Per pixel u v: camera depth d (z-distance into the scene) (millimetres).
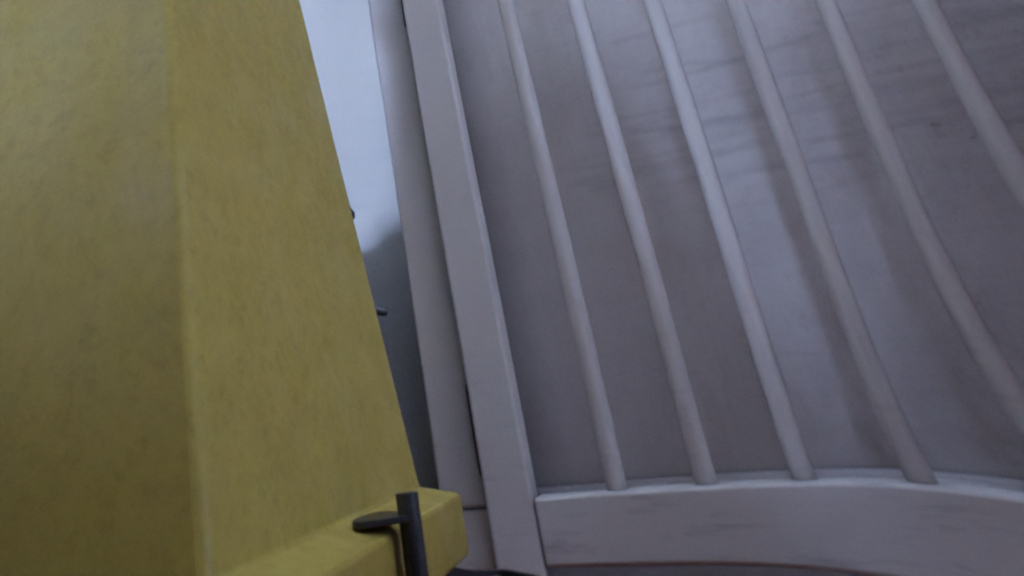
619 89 1016
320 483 365
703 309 894
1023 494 605
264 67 484
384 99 962
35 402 318
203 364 306
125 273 329
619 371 908
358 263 526
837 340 833
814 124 910
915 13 906
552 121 1038
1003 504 598
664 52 805
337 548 329
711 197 742
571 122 1027
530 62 1078
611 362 914
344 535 351
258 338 356
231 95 421
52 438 308
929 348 802
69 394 314
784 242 883
